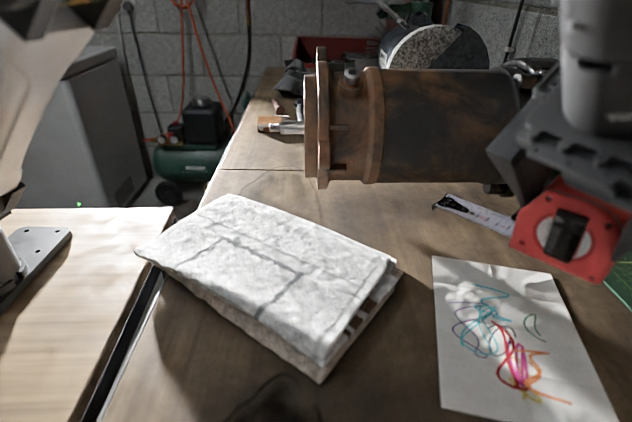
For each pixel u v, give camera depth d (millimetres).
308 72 961
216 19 1929
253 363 290
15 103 229
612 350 305
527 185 273
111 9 224
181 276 358
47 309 359
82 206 1852
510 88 373
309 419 253
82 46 236
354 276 343
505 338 313
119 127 1964
